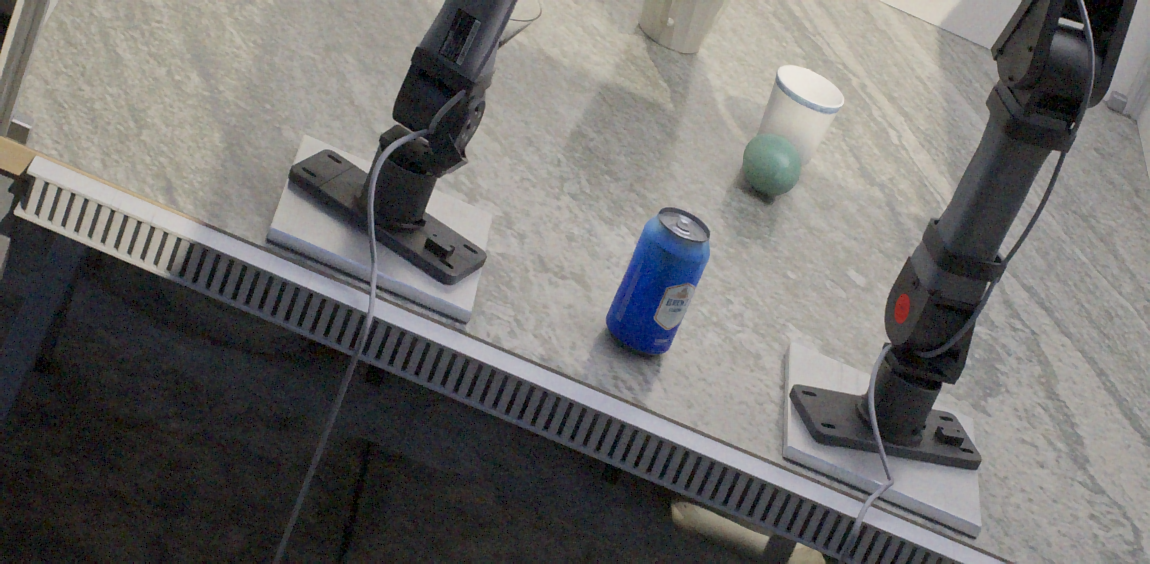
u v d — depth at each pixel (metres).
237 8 3.057
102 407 4.069
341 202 2.754
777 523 2.725
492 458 4.364
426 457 4.295
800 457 2.740
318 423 4.254
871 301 3.087
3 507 3.795
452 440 4.361
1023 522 2.826
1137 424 3.101
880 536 2.719
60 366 4.110
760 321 2.950
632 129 3.199
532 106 3.146
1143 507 2.951
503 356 2.697
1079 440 3.016
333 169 2.800
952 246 2.735
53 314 3.776
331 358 4.413
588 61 3.299
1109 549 2.850
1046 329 3.203
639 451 2.703
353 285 2.690
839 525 2.719
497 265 2.827
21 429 3.951
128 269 4.390
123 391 4.122
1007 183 2.705
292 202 2.739
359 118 2.963
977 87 3.709
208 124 2.827
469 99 2.727
